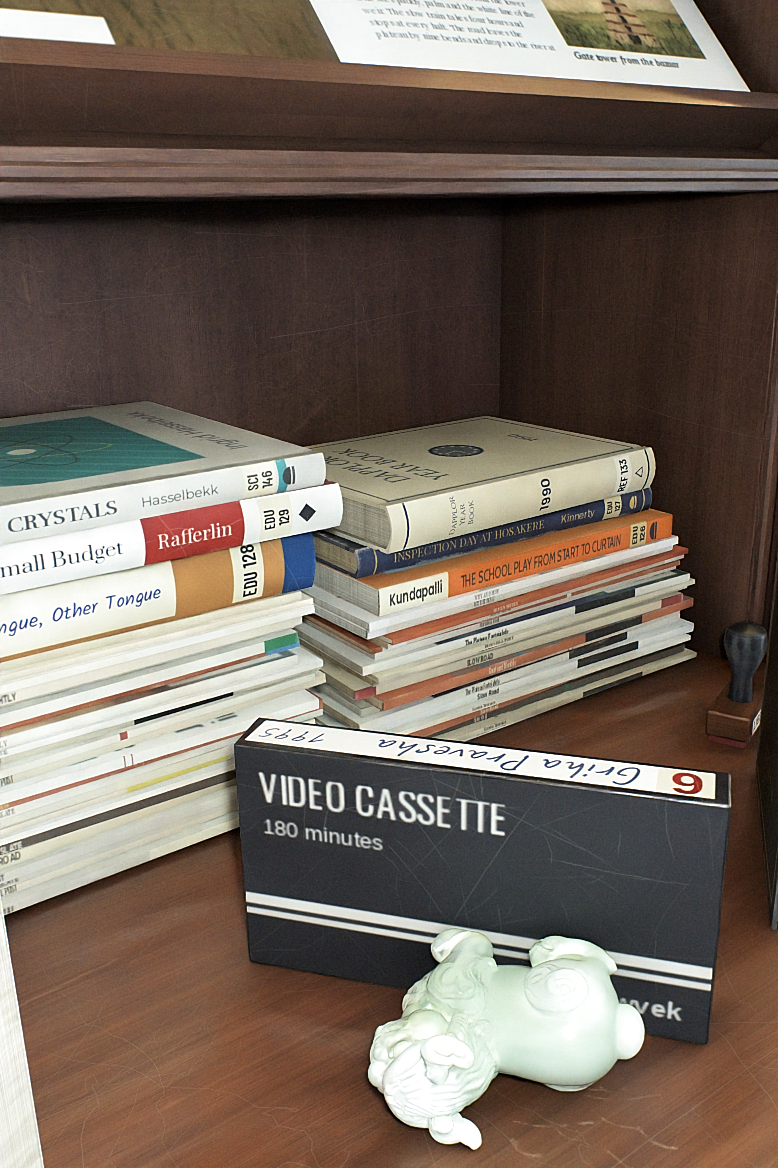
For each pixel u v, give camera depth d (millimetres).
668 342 739
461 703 644
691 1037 410
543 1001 376
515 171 518
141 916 491
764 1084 392
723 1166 359
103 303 676
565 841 398
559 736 651
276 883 442
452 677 628
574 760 408
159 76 410
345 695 621
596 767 403
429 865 418
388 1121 379
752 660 633
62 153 395
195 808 541
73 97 402
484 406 883
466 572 625
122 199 484
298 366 770
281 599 549
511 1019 377
